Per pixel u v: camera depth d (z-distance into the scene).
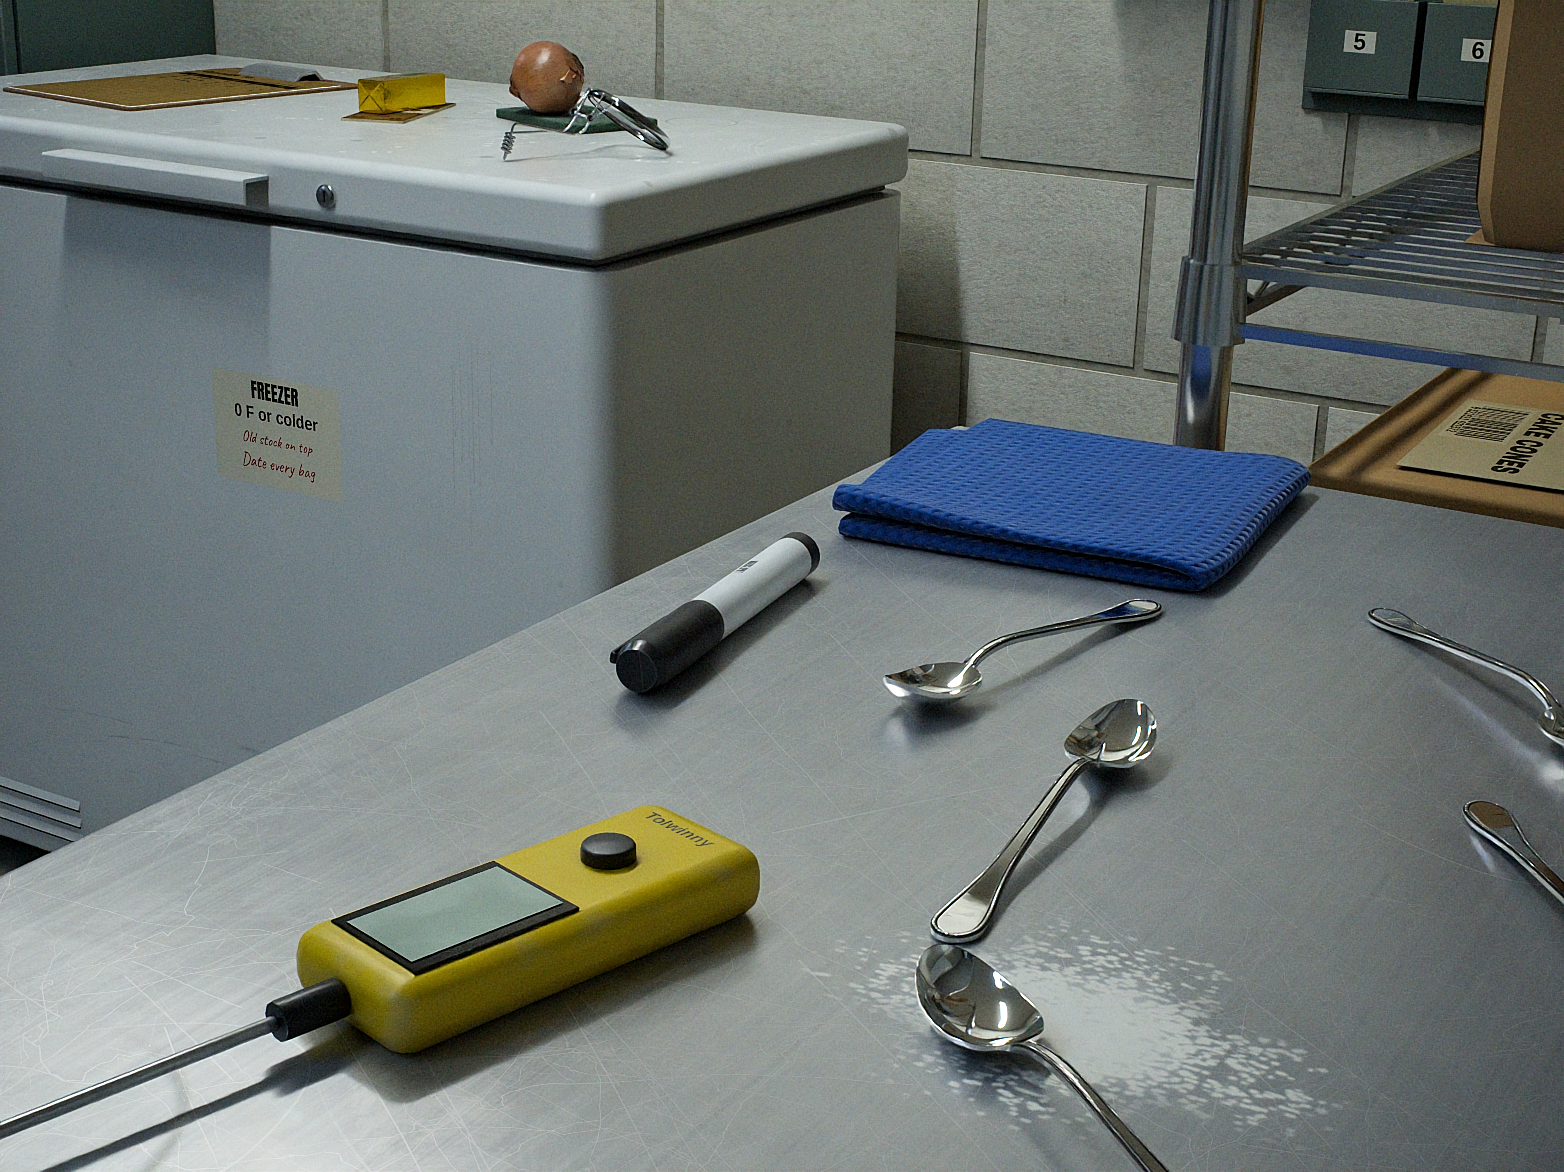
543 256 1.962
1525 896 0.600
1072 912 0.585
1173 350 2.359
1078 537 0.845
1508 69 1.041
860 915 0.581
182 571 2.278
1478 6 2.082
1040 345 2.436
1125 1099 0.501
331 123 2.242
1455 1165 0.479
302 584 2.195
